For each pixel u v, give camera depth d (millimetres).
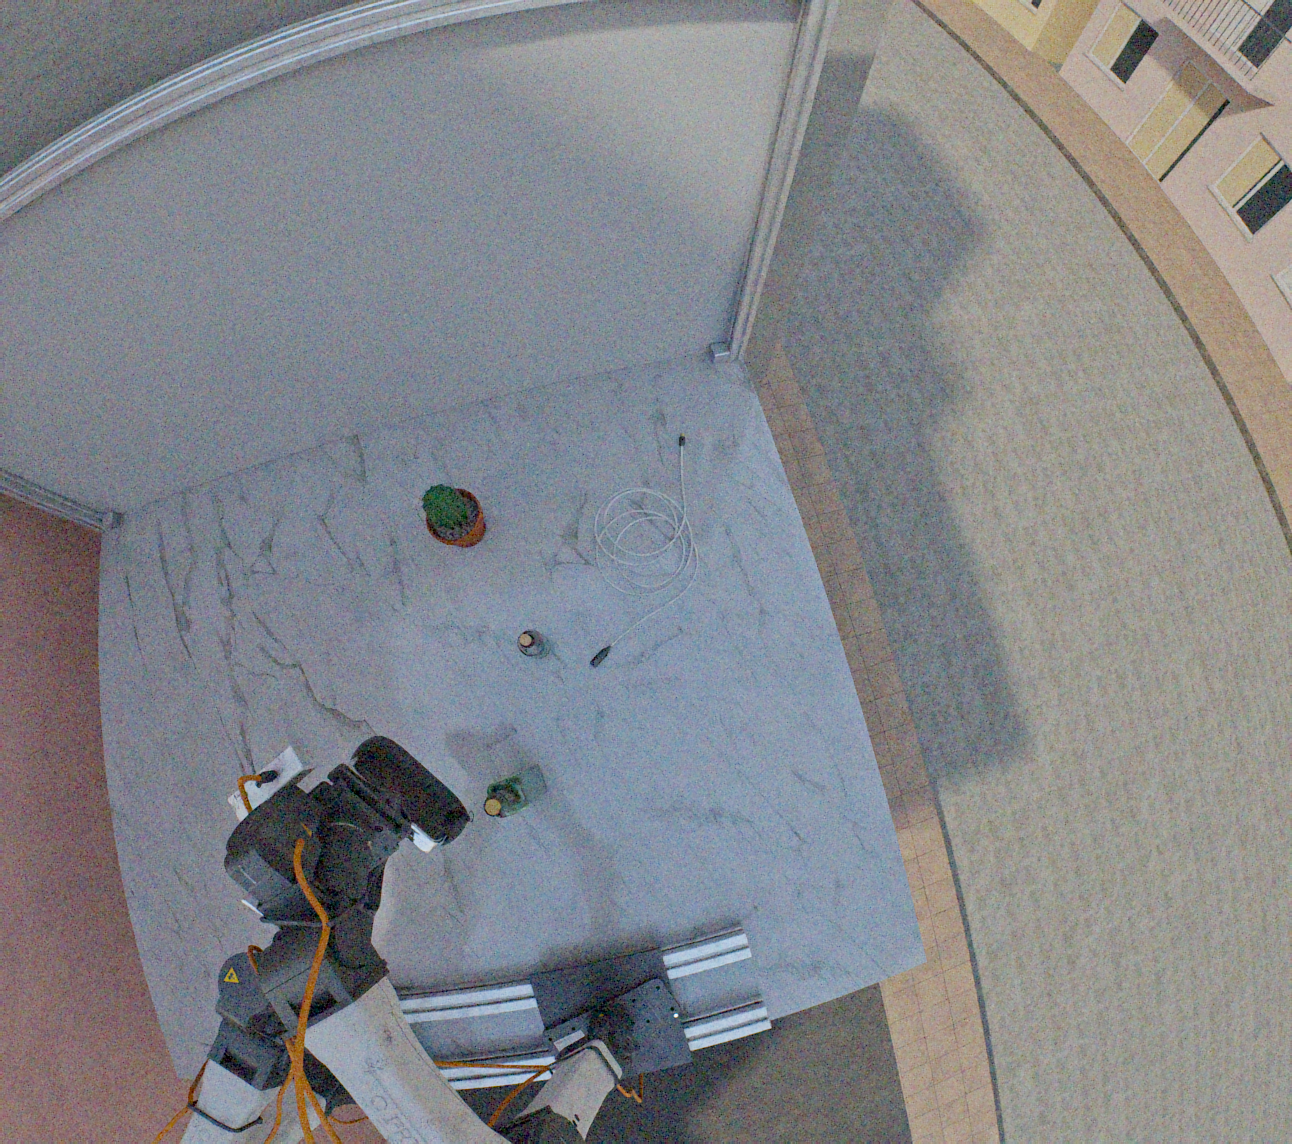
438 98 419
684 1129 1247
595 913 727
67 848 677
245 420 771
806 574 876
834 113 641
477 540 855
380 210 520
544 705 808
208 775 747
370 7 307
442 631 832
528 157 516
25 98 272
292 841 344
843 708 820
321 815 437
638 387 958
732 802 778
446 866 736
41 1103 372
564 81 440
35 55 243
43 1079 402
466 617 839
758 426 945
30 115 291
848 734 810
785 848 761
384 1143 1143
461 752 784
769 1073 1309
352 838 417
